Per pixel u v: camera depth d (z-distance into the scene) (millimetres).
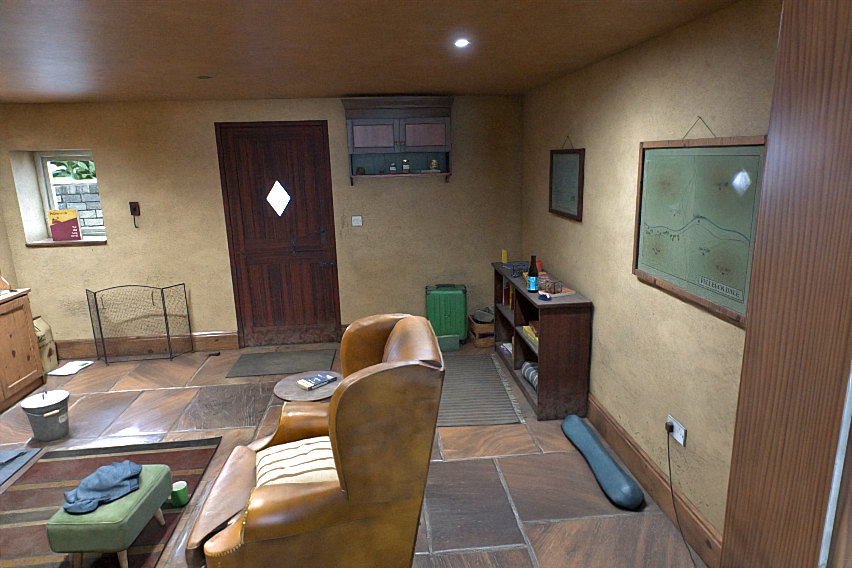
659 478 2605
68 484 2930
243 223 4753
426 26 2143
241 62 2814
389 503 1861
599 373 3322
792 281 553
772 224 577
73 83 3373
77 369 4564
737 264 1966
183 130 4524
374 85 3867
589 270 3401
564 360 3412
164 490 2497
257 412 3724
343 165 4714
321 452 2096
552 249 4111
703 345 2224
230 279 4843
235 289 4870
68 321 4789
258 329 4976
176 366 4605
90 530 2159
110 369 4585
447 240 4954
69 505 2196
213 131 4548
